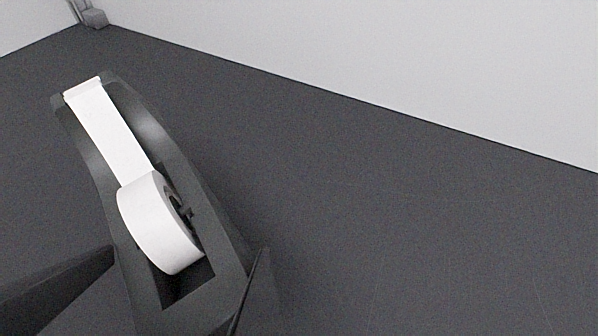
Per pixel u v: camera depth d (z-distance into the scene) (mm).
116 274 278
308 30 408
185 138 393
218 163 365
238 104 438
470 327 247
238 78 481
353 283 271
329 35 398
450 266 280
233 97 449
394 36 359
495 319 250
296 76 469
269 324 86
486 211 317
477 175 349
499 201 325
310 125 407
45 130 406
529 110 340
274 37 442
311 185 342
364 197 330
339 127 404
